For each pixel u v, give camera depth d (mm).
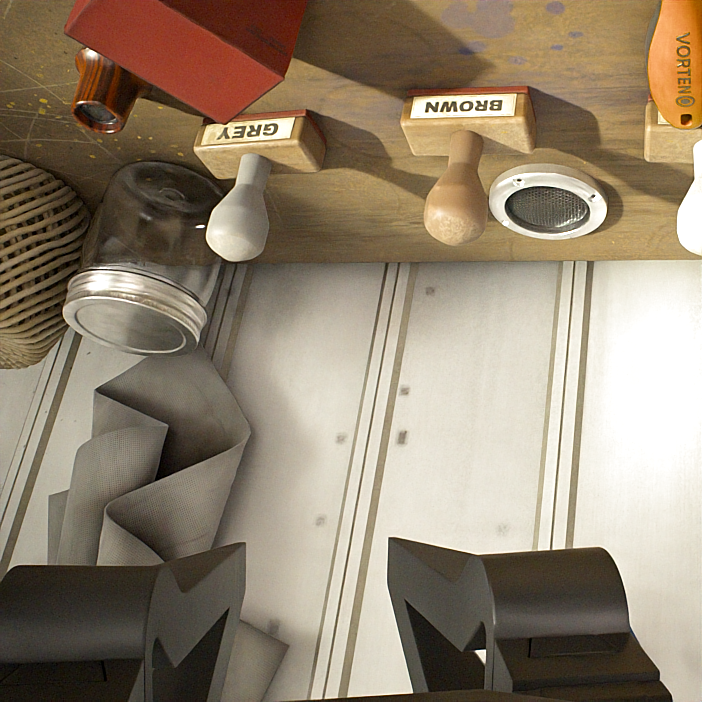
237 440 598
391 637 554
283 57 398
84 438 650
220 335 663
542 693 118
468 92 467
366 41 446
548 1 414
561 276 641
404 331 644
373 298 662
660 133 452
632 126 483
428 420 613
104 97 459
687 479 567
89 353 681
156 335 535
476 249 603
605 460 581
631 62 443
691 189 441
